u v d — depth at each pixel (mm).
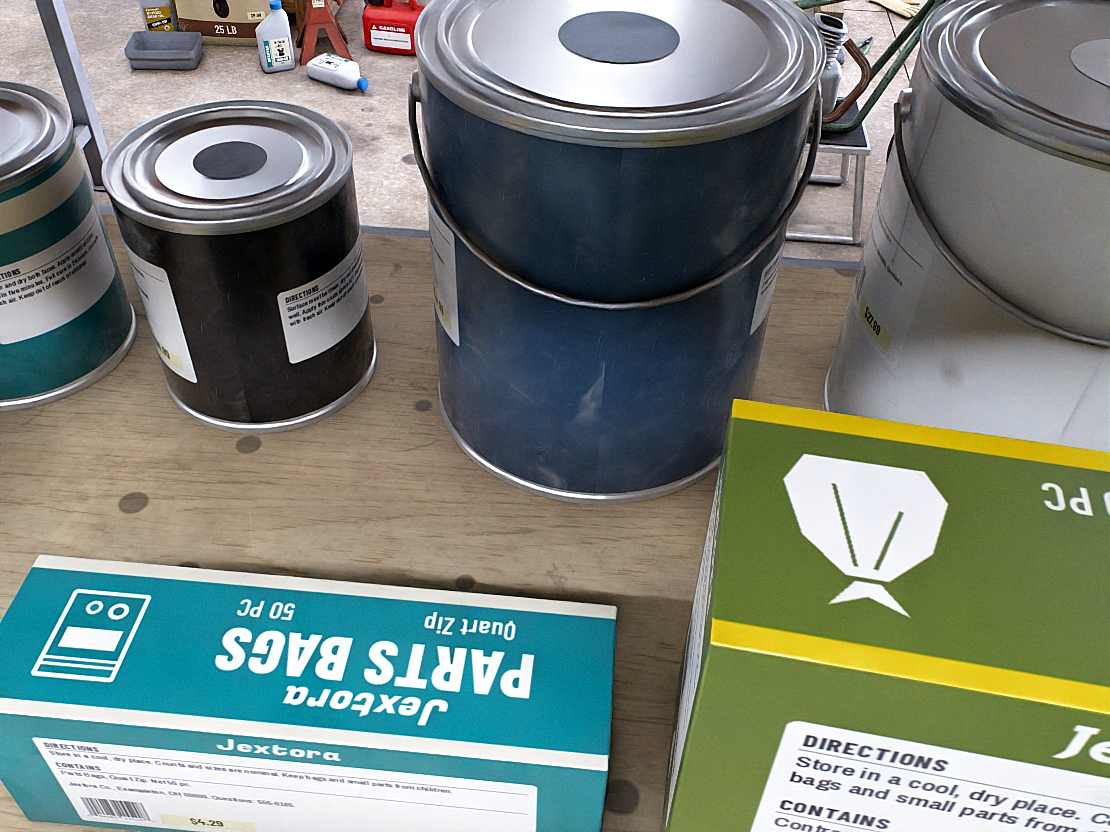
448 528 472
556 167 368
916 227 422
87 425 514
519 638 341
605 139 356
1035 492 291
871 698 255
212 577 357
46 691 324
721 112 366
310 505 480
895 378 460
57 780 346
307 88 3671
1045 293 389
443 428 518
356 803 338
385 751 313
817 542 277
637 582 452
